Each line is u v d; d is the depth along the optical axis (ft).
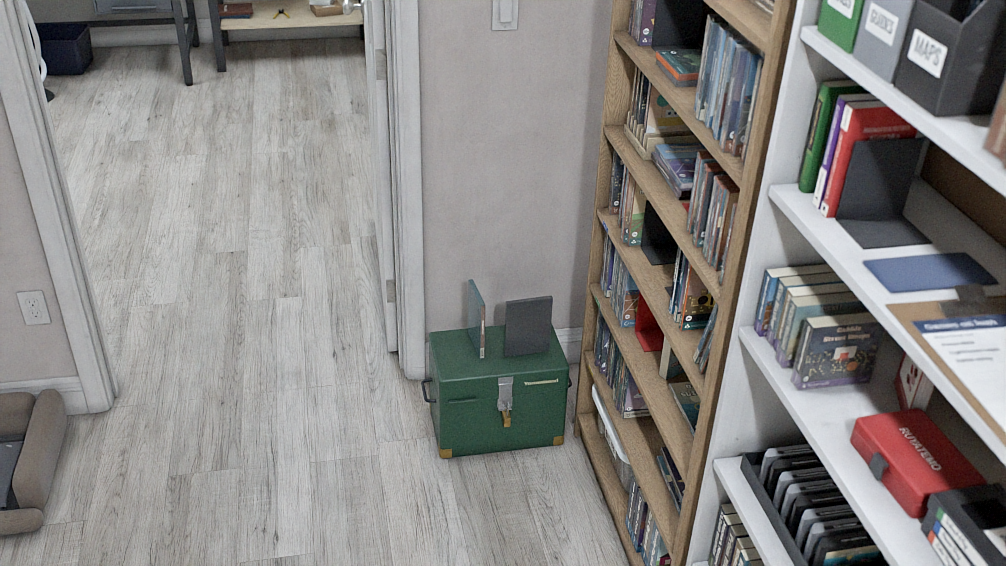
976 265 4.434
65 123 15.602
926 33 3.747
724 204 5.860
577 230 9.844
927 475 4.408
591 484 9.221
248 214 13.318
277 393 10.210
